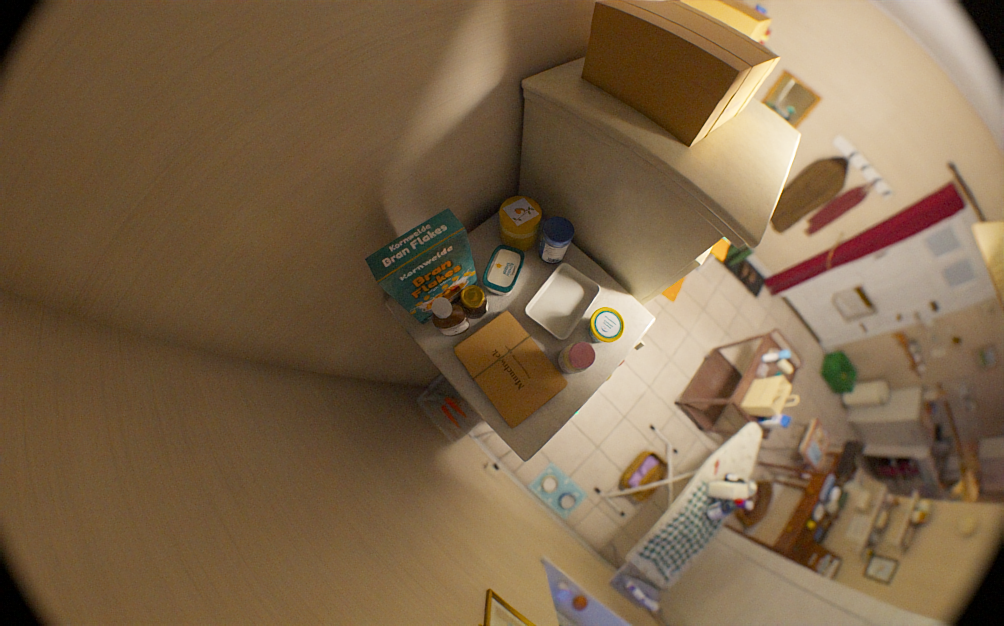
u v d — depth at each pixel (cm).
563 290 74.8
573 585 88.3
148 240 21.4
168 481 18.5
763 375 139.9
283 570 23.5
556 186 69.9
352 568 33.1
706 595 111.6
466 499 96.6
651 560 99.7
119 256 18.6
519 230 68.2
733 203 37.0
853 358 182.3
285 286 47.7
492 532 87.5
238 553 20.2
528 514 141.5
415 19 27.7
